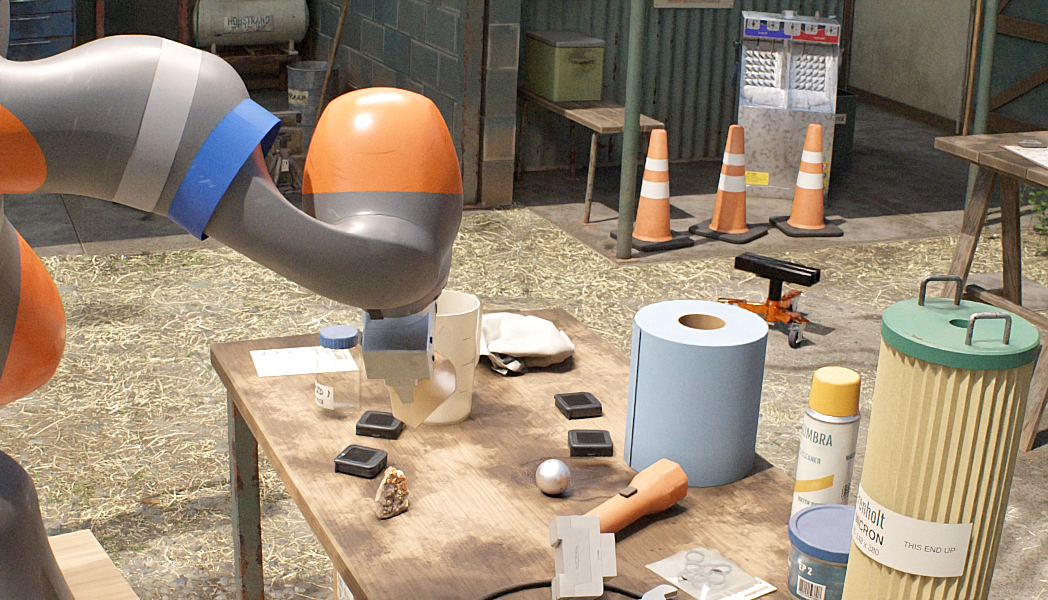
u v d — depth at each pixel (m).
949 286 4.317
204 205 1.073
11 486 1.406
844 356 4.660
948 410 1.197
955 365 1.181
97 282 5.057
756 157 6.545
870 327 4.946
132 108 1.037
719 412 1.743
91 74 1.029
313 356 2.139
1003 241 4.389
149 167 1.055
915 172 7.289
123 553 3.203
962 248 4.284
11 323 1.290
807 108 6.654
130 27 8.251
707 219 6.103
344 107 1.128
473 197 6.207
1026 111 7.496
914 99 8.674
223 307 4.862
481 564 1.567
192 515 3.413
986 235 6.199
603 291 5.202
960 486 1.217
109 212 5.924
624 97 6.939
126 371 4.268
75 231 5.652
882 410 1.253
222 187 1.064
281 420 1.913
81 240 5.526
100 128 1.030
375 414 1.905
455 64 6.376
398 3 7.026
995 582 3.228
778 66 6.651
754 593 1.518
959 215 6.487
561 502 1.721
